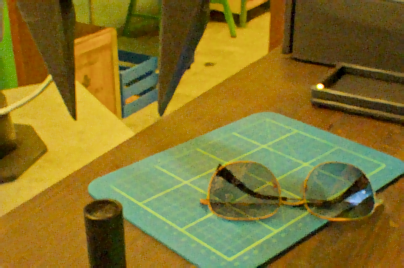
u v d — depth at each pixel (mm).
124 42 3481
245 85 736
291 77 761
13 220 472
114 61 2594
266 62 813
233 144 585
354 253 435
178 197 497
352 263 424
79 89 1105
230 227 458
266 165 547
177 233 451
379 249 439
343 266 421
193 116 653
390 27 731
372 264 423
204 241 442
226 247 436
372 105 635
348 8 749
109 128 953
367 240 449
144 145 590
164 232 452
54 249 439
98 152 879
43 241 448
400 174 532
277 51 856
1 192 778
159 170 538
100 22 3556
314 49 793
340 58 779
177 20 286
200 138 597
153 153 575
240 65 3421
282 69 788
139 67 2761
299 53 806
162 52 287
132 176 529
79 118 988
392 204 494
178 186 513
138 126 2683
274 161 553
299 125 624
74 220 473
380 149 582
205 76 3260
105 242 230
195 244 439
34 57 2086
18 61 2053
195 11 285
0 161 834
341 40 769
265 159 557
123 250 238
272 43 1525
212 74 3288
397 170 538
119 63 3148
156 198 496
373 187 511
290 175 530
